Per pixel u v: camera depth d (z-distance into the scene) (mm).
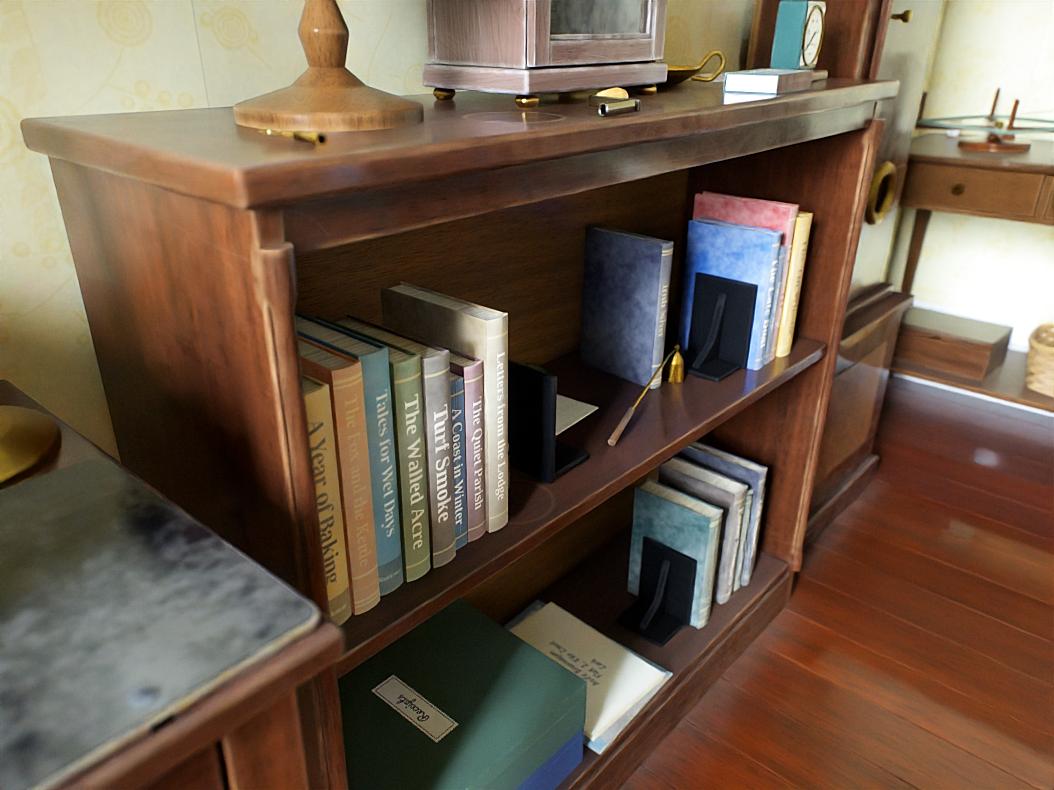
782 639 1439
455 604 1143
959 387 2008
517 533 806
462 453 745
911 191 1918
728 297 1174
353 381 613
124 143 530
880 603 1532
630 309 1113
